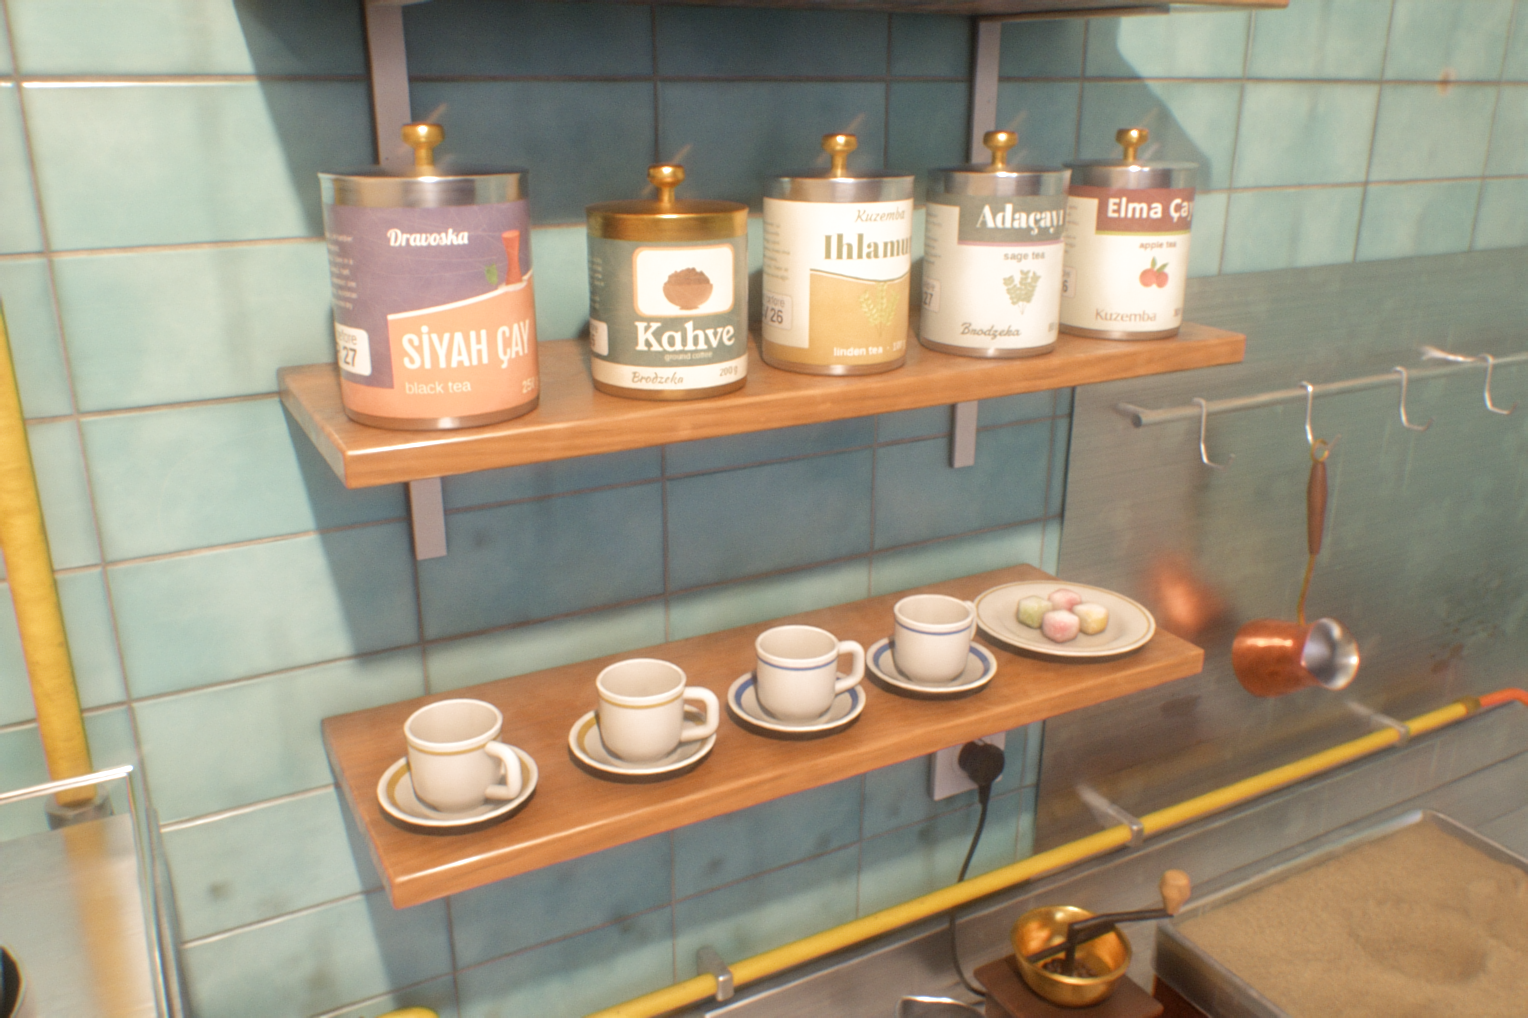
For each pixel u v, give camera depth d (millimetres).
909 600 968
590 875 1070
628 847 1080
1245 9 873
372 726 896
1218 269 1218
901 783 1216
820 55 947
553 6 842
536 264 889
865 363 797
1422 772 1648
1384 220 1315
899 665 952
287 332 821
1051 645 993
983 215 819
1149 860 1414
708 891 1140
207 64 754
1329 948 1155
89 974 643
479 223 648
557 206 884
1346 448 1391
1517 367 1506
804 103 952
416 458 657
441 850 753
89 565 805
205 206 776
